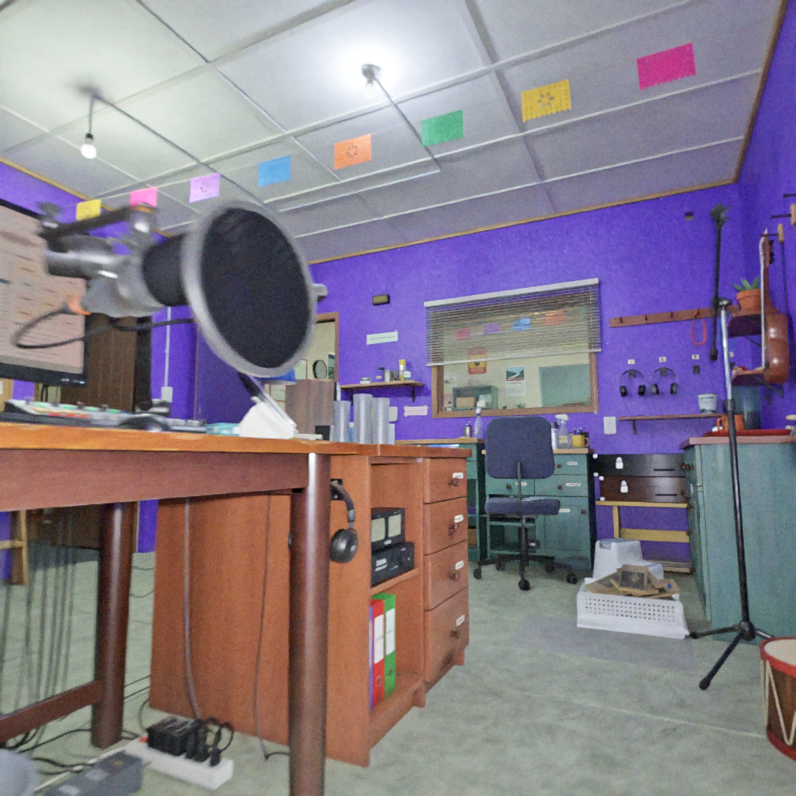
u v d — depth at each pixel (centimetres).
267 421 115.5
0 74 264.8
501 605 264.0
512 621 237.8
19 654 199.2
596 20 233.4
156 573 159.9
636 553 307.3
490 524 374.9
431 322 454.1
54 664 189.3
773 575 205.9
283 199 390.4
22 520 315.6
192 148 328.1
